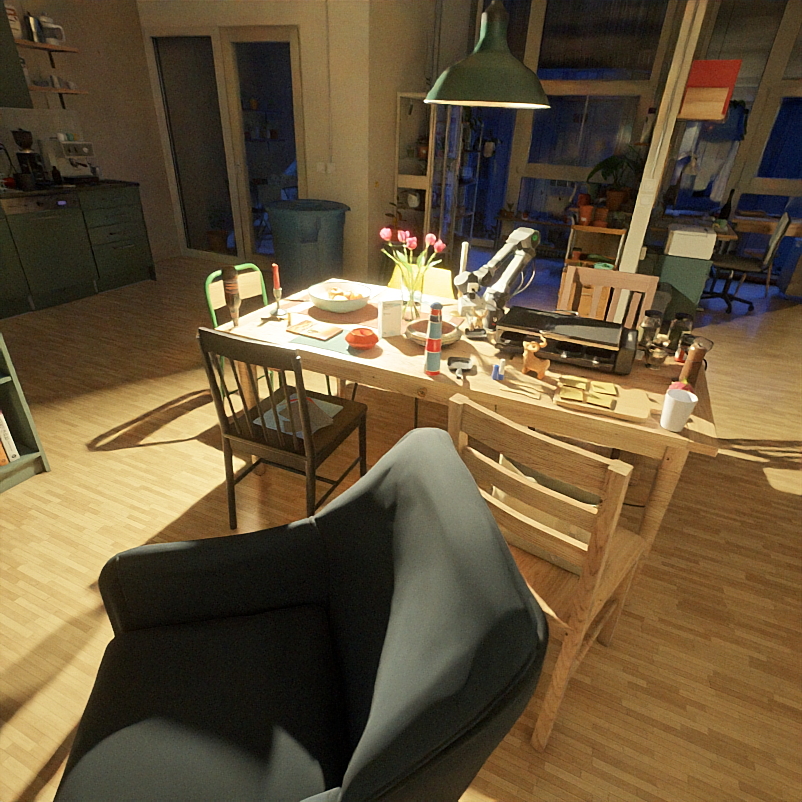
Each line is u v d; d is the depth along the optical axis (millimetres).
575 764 1356
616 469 929
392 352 1884
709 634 1726
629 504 2300
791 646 1701
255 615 1256
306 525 1232
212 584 1234
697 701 1521
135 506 2166
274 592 1289
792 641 1718
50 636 1623
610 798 1292
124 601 1200
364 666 1040
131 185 4597
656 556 2033
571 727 1438
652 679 1575
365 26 4129
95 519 2089
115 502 2184
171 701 1036
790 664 1643
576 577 1333
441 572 841
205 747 964
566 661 1235
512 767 1343
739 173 5705
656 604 1825
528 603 729
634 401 1576
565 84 6030
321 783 940
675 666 1617
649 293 2350
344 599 1201
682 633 1725
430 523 927
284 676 1097
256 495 2259
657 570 1968
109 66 4797
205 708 1027
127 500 2198
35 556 1907
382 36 4334
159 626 1262
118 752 957
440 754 689
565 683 1265
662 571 1964
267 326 2067
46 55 4311
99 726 1004
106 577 1164
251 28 4550
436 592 832
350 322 2144
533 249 2051
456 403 1133
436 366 1708
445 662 730
